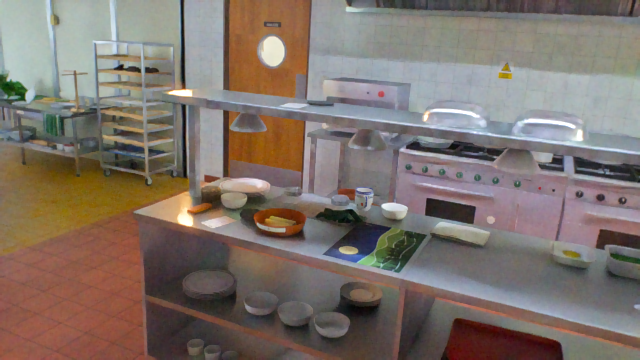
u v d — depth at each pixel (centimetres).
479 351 196.4
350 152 498.1
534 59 411.4
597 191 343.1
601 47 390.2
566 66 403.1
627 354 208.3
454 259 191.8
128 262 374.0
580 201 349.1
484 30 422.0
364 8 446.1
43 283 337.0
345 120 188.5
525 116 173.0
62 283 338.4
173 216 218.2
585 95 402.2
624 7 365.8
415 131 178.4
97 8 591.9
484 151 391.6
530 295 167.4
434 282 172.5
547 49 405.9
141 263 228.8
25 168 592.4
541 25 403.7
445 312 232.5
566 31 397.4
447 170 382.6
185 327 265.4
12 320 293.7
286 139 531.0
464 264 188.0
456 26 430.4
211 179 576.7
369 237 208.0
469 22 425.4
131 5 570.3
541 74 411.8
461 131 171.9
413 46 449.2
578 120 167.9
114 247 397.7
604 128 379.0
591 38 391.5
